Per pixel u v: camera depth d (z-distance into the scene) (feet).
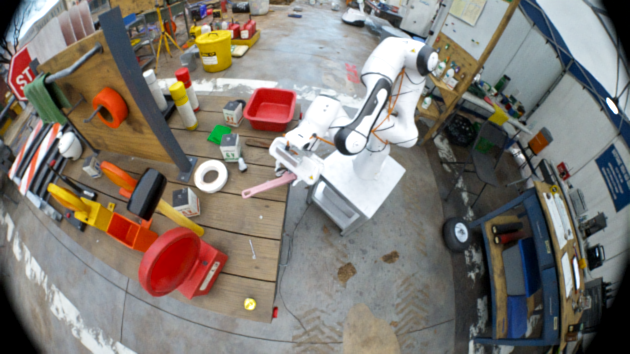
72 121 1.368
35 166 0.993
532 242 2.727
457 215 4.851
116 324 1.851
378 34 14.233
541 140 5.374
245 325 2.797
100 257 1.289
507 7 1.883
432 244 4.256
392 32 7.815
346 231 3.876
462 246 3.863
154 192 0.970
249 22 8.676
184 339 2.290
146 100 1.230
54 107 0.679
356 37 12.315
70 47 0.572
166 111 2.778
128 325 1.983
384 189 3.233
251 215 2.070
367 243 4.150
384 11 10.821
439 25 4.967
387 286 3.587
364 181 3.272
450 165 6.032
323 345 2.743
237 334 2.662
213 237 1.849
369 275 3.717
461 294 3.424
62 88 0.875
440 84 4.308
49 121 0.799
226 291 1.554
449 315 3.105
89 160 1.647
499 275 2.949
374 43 12.199
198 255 1.298
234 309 1.462
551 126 5.112
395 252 4.067
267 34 10.473
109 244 1.430
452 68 4.105
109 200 1.734
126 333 1.838
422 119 7.314
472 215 4.907
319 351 2.654
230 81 6.957
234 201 2.129
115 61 0.827
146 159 2.215
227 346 2.446
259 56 8.446
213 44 6.117
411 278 3.712
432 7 9.454
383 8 10.839
